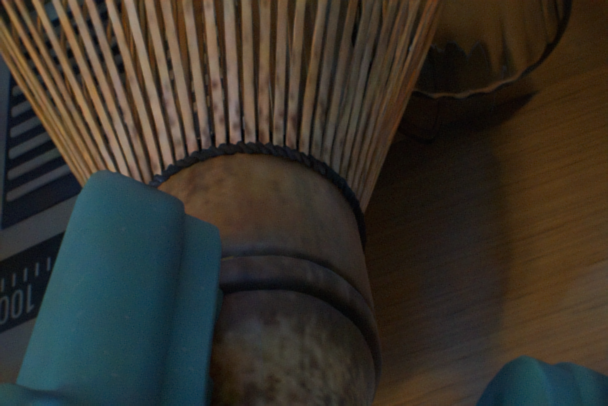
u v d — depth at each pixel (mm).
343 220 157
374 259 675
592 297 626
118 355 116
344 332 149
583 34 659
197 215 152
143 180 160
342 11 621
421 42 181
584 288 629
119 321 118
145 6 174
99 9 603
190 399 116
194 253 127
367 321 152
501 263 649
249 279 146
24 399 109
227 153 157
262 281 146
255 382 142
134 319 119
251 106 158
